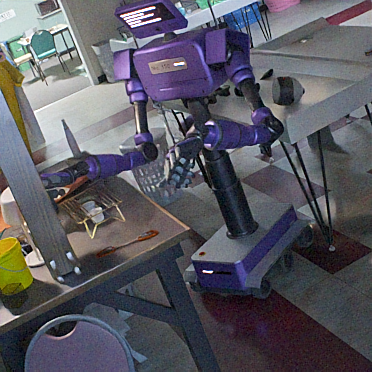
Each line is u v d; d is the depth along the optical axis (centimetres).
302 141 618.1
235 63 371.1
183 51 386.1
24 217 305.9
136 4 378.7
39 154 872.9
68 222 374.5
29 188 304.0
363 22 911.5
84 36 1100.1
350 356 345.5
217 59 372.6
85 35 1100.3
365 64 446.4
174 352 401.2
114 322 402.5
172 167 301.8
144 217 346.1
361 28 552.4
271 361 364.1
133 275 318.7
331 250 440.3
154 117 842.8
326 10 1045.6
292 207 452.0
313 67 485.0
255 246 422.3
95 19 1100.6
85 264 321.2
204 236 519.7
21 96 414.5
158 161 581.6
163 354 403.1
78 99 1073.7
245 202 433.4
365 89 417.7
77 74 1258.4
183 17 381.8
